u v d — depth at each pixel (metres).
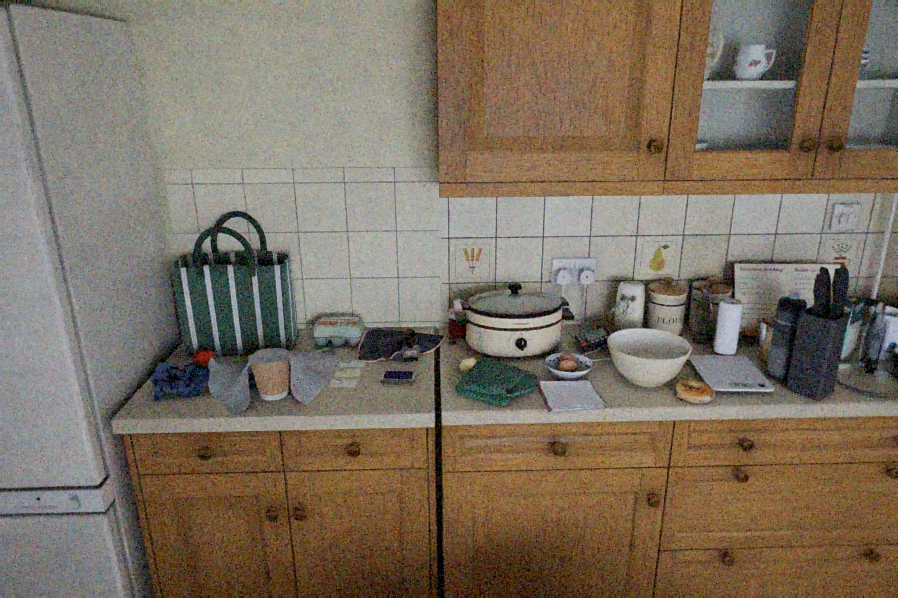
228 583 1.841
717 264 2.154
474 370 1.794
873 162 1.742
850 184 1.762
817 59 1.650
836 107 1.691
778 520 1.810
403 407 1.666
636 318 2.010
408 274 2.130
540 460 1.718
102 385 1.637
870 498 1.796
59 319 1.466
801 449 1.737
